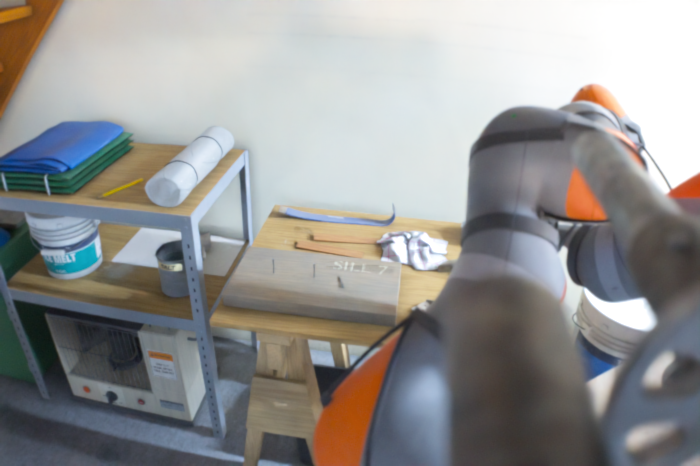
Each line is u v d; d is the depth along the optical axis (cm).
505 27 153.9
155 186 142.2
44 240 163.6
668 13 142.1
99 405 193.6
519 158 62.8
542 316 16.2
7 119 195.5
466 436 13.4
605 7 145.3
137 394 187.3
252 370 217.6
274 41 166.8
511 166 62.8
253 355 225.6
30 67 182.6
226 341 232.6
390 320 125.3
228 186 196.1
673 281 20.3
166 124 187.0
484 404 13.7
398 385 54.4
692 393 15.9
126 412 192.7
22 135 198.3
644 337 15.6
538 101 163.5
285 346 133.3
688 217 22.9
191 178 146.5
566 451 11.6
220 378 212.5
